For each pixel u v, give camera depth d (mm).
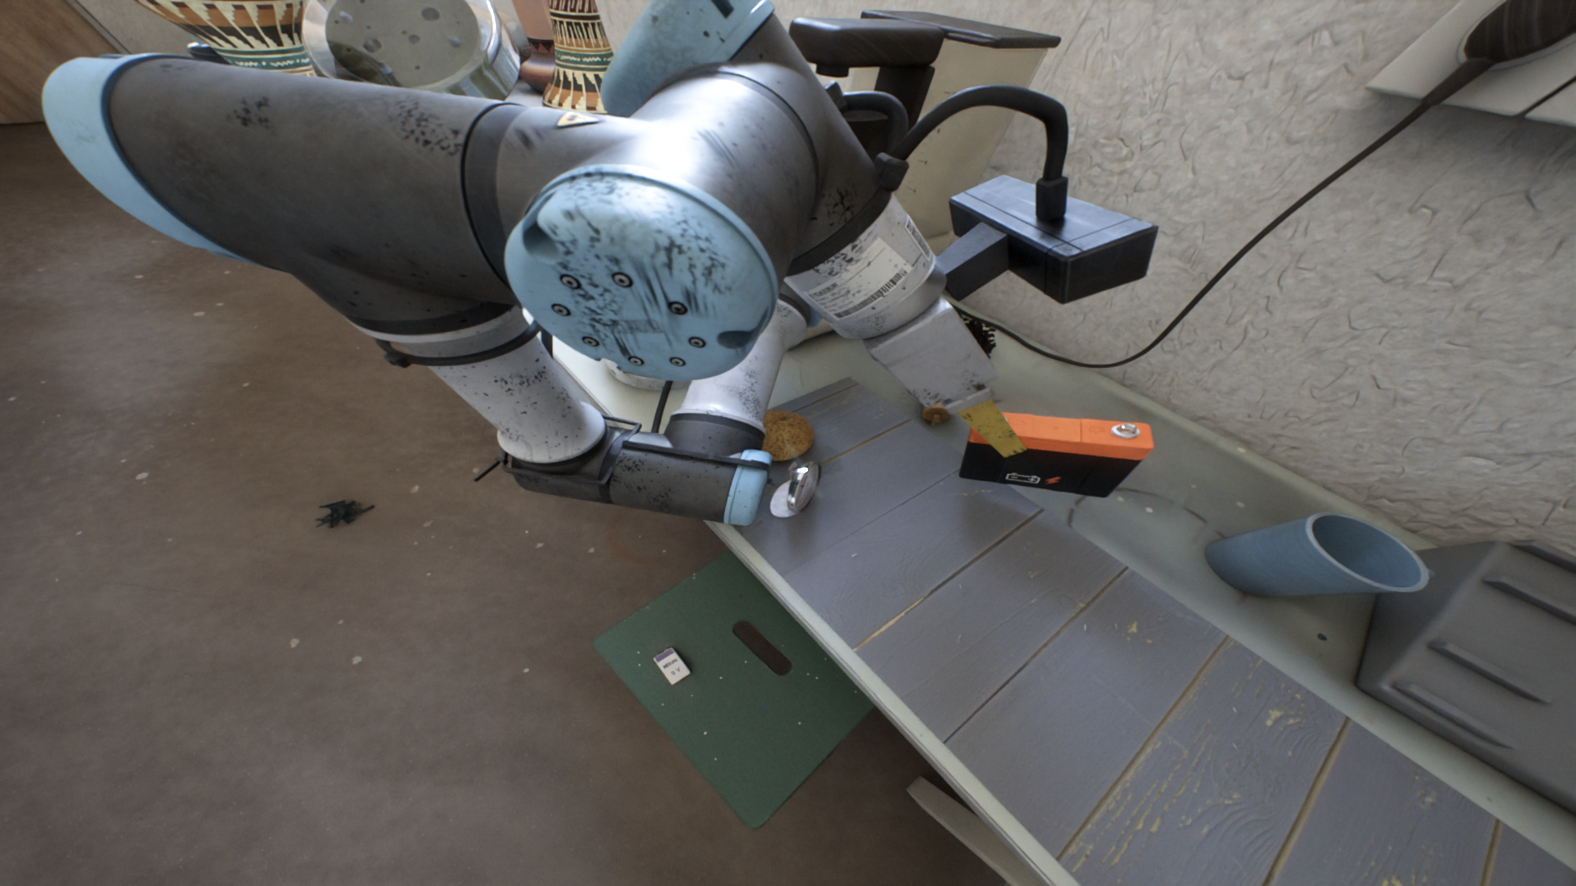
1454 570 340
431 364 159
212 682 827
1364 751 291
